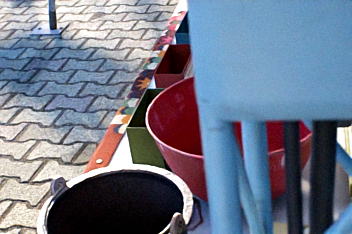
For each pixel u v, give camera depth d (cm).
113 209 87.2
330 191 24.3
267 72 18.6
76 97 301.0
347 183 100.1
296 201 23.5
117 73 318.8
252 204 25.9
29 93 310.6
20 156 258.9
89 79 316.4
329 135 23.3
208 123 19.9
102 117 280.0
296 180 23.4
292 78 18.4
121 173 84.9
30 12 420.3
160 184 83.4
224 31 18.5
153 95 114.6
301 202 23.6
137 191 85.9
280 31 18.0
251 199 25.6
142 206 86.9
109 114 281.6
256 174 28.4
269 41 18.2
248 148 28.0
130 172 84.7
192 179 90.9
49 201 78.3
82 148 259.2
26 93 311.4
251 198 25.6
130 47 346.9
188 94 106.8
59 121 281.3
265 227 29.2
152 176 83.7
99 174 84.4
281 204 97.4
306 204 96.7
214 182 20.6
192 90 107.1
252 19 18.1
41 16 410.5
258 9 18.0
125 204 87.1
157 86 120.3
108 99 294.6
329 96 18.3
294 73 18.4
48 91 310.1
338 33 17.6
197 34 19.2
